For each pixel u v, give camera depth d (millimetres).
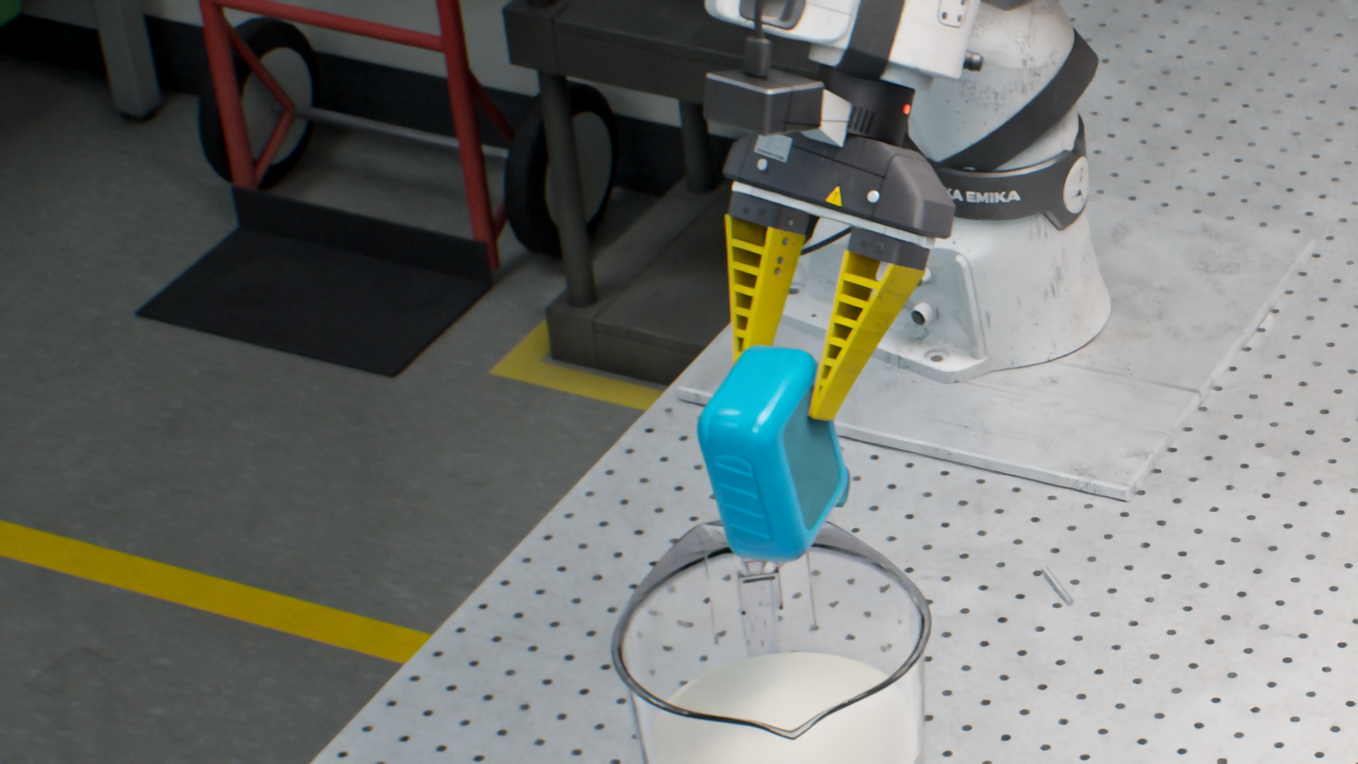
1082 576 2312
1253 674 2232
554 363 4137
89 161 4501
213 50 4230
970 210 2427
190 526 3892
